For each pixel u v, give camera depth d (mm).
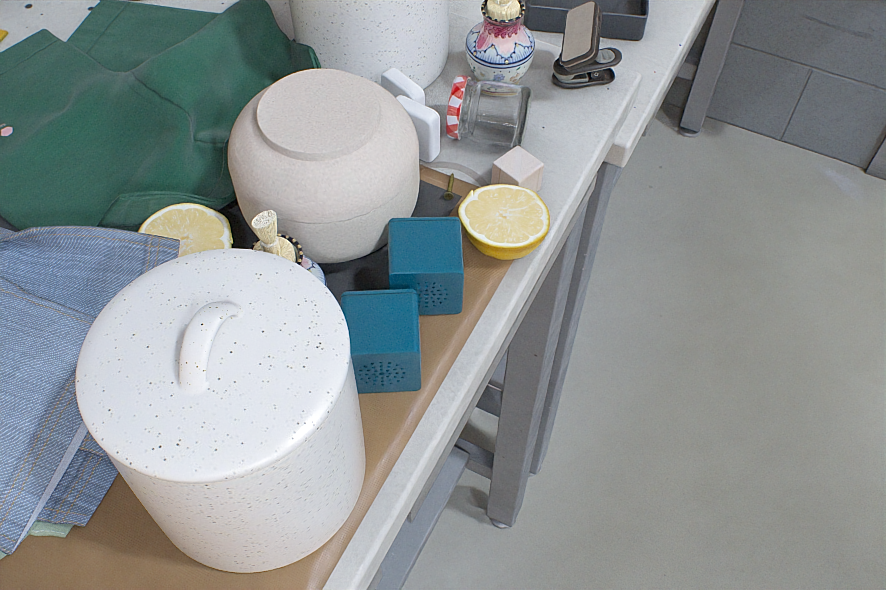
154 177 595
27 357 482
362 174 505
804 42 1710
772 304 1653
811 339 1607
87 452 477
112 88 633
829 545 1381
